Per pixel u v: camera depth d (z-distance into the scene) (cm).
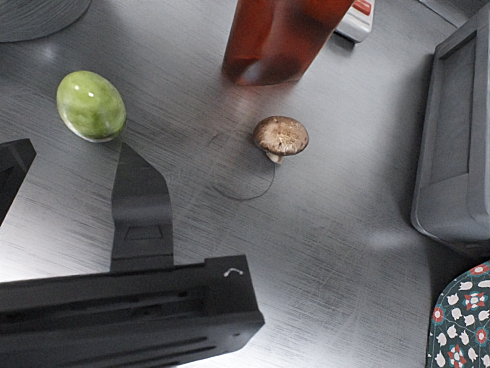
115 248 7.6
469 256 25.0
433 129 27.9
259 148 22.4
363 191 24.7
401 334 21.8
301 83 26.0
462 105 26.0
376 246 23.4
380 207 24.8
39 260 15.6
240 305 7.4
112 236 17.1
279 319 19.0
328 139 25.1
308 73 26.6
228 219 19.8
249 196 20.9
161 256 7.8
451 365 22.3
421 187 25.2
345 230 22.8
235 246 19.4
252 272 19.3
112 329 5.1
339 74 28.0
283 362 18.3
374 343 20.8
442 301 23.3
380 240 23.7
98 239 16.8
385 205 25.0
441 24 37.4
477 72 25.2
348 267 21.9
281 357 18.3
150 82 20.9
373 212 24.3
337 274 21.4
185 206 19.1
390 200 25.4
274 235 20.7
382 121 28.1
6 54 18.1
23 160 12.3
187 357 8.4
